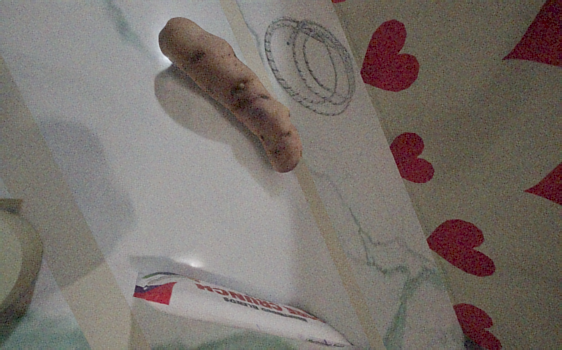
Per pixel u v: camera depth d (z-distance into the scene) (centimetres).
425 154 28.4
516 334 28.1
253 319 10.6
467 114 23.6
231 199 15.5
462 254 29.5
